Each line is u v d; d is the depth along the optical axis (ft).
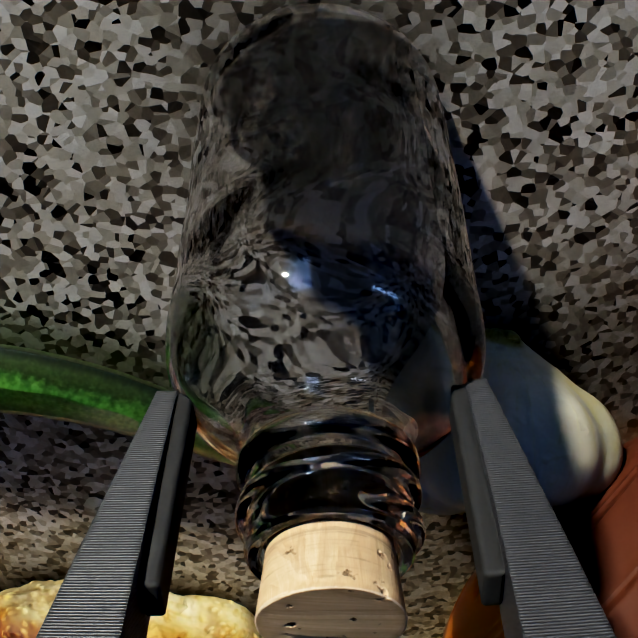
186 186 0.593
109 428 0.698
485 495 0.321
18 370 0.654
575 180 0.593
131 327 0.675
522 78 0.543
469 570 0.897
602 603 0.569
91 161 0.579
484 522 0.310
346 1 0.510
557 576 0.279
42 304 0.659
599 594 0.573
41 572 0.895
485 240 0.625
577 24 0.519
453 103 0.555
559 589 0.274
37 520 0.836
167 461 0.345
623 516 0.588
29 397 0.668
